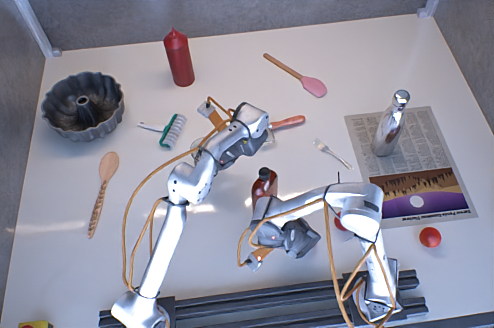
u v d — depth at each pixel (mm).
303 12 1721
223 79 1634
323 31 1756
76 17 1616
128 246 1291
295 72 1628
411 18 1781
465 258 1244
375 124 1503
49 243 1303
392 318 1118
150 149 1473
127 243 1296
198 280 1231
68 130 1399
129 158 1456
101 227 1326
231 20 1710
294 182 1390
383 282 1006
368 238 836
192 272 1243
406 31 1742
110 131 1474
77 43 1713
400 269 1232
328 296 1164
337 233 1294
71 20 1624
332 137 1479
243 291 1171
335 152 1446
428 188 1366
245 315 1177
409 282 1172
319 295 1160
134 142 1491
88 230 1308
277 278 1227
